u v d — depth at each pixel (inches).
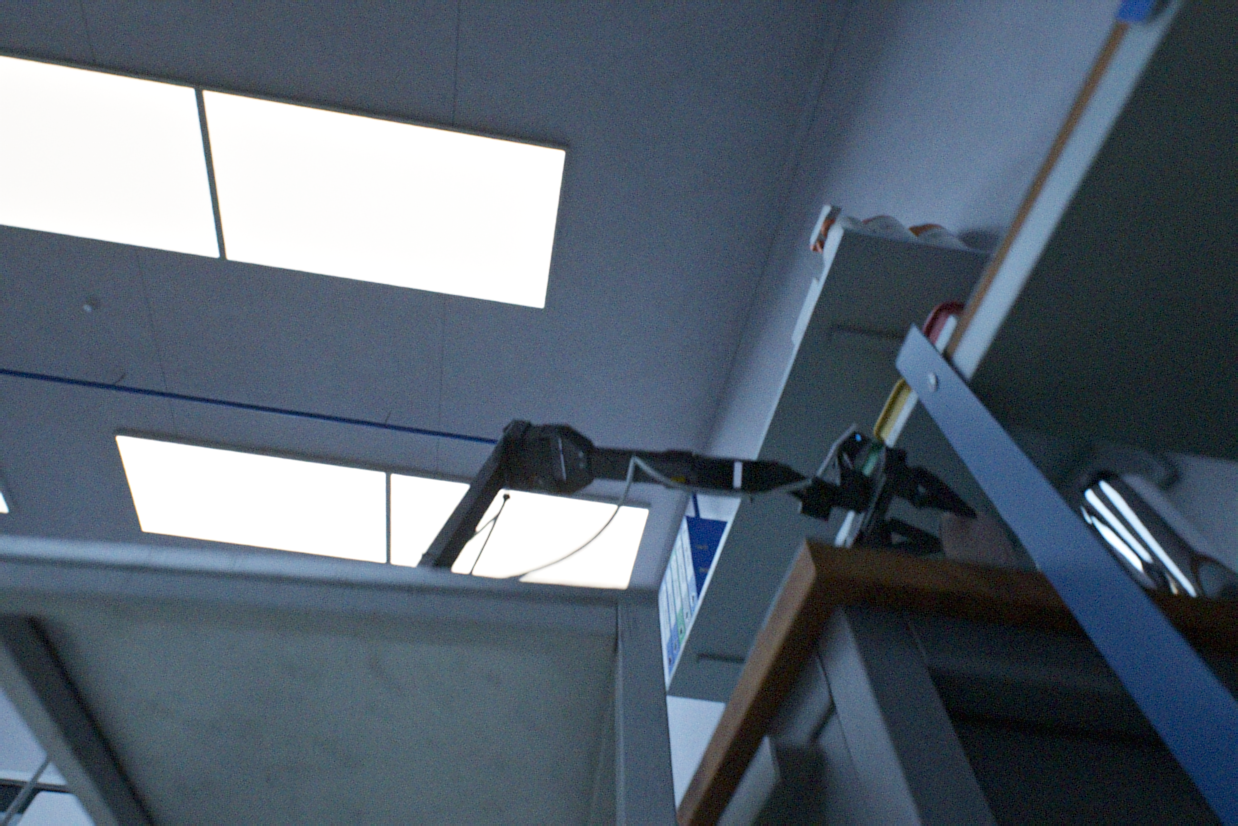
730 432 99.90
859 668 14.32
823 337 45.88
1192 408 16.99
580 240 95.41
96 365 109.89
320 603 17.07
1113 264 15.01
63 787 119.61
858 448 33.52
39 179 91.94
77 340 107.39
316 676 20.06
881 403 48.64
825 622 16.18
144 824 25.11
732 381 102.85
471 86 84.83
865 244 42.20
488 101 85.73
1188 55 12.72
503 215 92.46
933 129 55.02
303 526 126.60
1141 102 13.19
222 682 20.39
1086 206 14.33
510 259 95.95
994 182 46.01
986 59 49.07
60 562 17.68
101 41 83.46
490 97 85.46
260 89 85.88
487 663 19.42
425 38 82.04
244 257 97.18
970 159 49.22
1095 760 15.13
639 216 93.23
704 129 86.69
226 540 129.38
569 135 87.66
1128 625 11.28
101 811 23.01
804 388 48.17
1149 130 13.46
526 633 17.00
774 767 14.92
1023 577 16.19
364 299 101.67
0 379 112.08
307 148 88.43
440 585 17.75
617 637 17.04
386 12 80.66
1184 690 10.20
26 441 119.24
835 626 15.63
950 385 17.21
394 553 129.75
